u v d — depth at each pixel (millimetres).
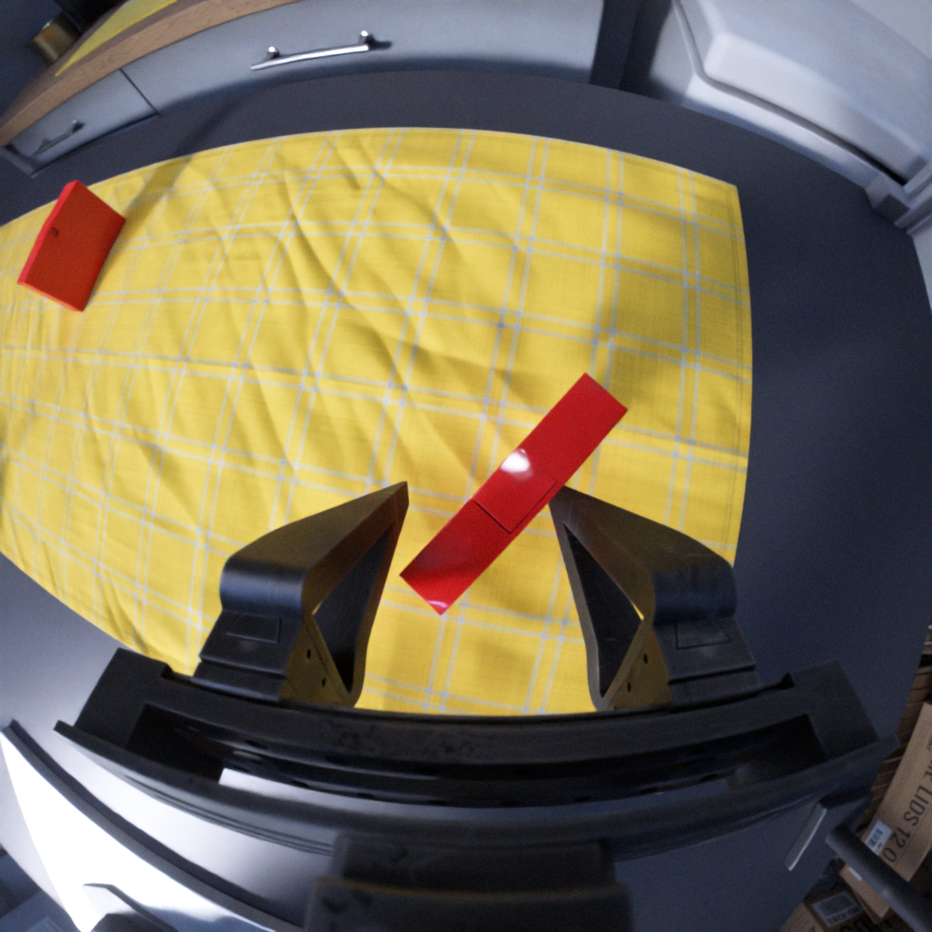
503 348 195
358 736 54
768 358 185
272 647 66
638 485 184
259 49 298
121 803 185
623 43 584
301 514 195
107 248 228
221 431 203
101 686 53
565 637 179
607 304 194
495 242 202
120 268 228
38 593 208
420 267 204
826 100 180
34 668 203
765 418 182
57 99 257
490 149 210
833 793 148
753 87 211
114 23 234
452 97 220
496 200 205
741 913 140
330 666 83
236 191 223
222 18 227
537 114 212
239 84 352
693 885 151
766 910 136
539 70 321
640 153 204
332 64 335
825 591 169
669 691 58
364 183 214
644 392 188
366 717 59
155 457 206
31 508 215
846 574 168
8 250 264
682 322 190
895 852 221
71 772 190
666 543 83
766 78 195
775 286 188
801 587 171
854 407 177
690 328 189
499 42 291
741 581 175
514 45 292
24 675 203
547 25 258
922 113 153
